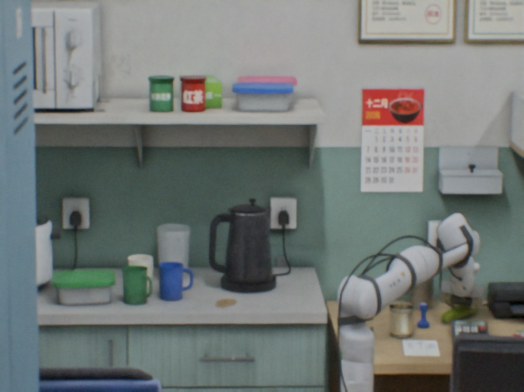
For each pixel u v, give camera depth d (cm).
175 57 459.9
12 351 195.3
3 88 187.1
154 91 427.9
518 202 471.8
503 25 461.0
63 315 415.6
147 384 254.6
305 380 423.7
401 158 467.3
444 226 400.8
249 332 420.7
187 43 459.3
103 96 460.8
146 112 428.8
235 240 439.6
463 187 460.9
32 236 216.7
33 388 218.0
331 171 467.6
